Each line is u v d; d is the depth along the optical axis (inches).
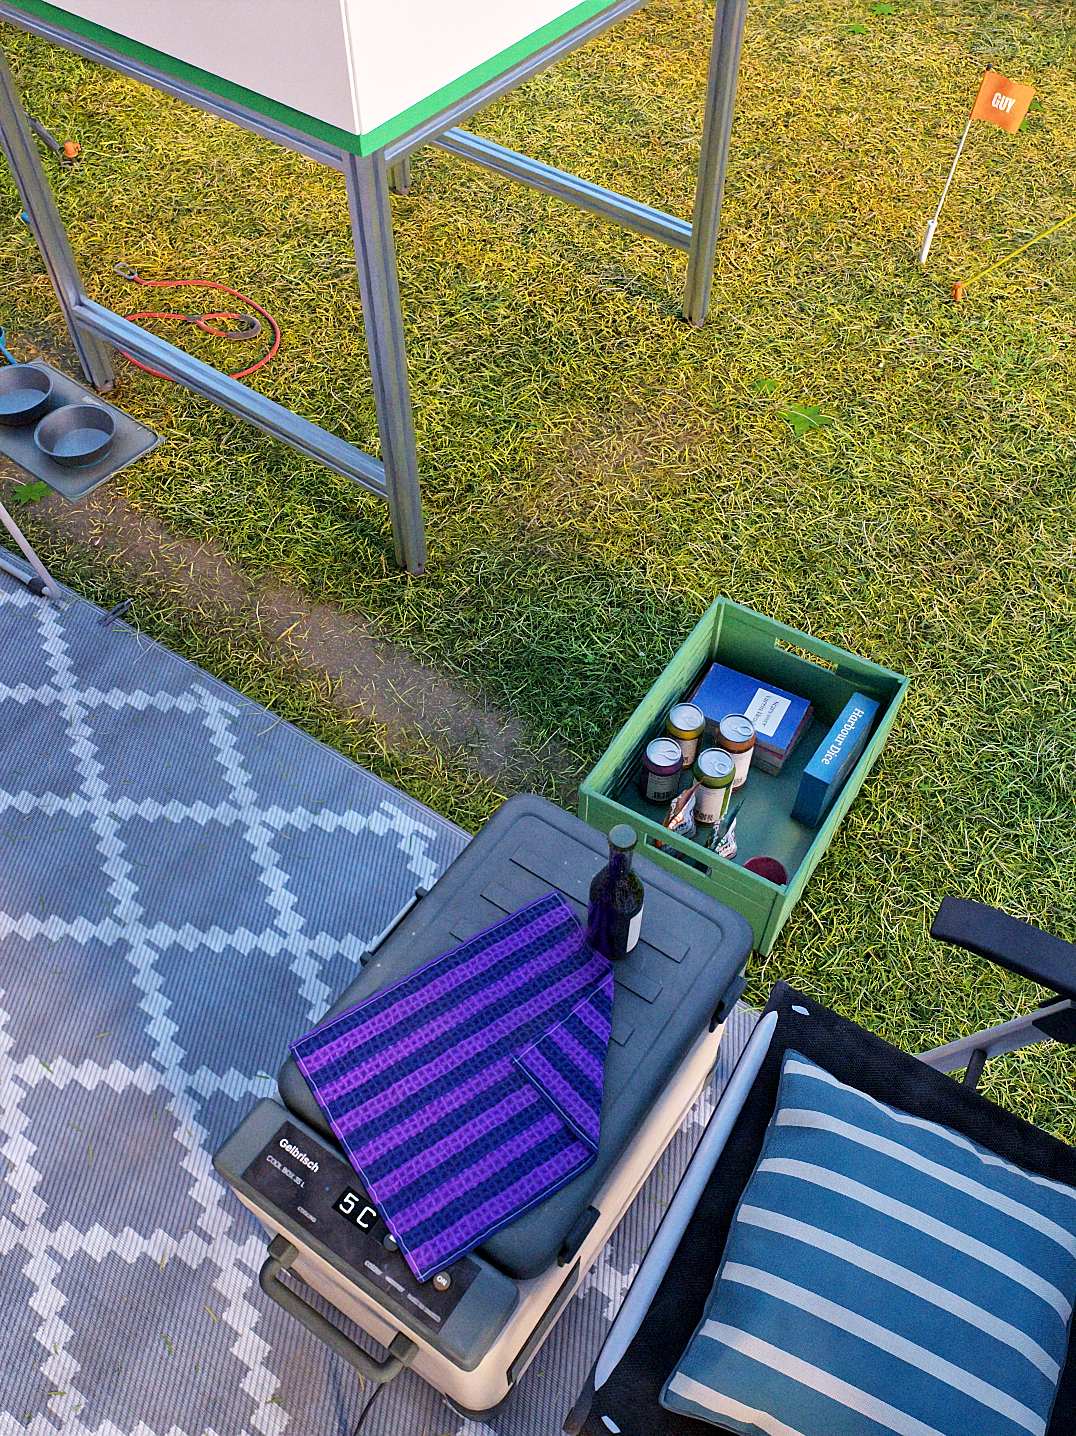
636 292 113.42
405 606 90.77
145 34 69.22
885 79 137.10
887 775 81.70
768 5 148.27
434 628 88.99
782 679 83.02
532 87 136.87
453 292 113.58
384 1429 58.94
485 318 111.63
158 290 114.30
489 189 123.32
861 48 142.12
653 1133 58.64
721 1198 46.55
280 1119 50.86
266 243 118.23
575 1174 49.26
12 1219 64.78
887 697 78.61
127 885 76.62
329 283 114.90
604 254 117.60
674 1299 44.46
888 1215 43.34
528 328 110.73
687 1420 42.10
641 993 54.05
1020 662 86.47
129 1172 66.24
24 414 101.51
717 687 82.53
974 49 141.91
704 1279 44.89
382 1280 47.12
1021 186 124.07
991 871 76.53
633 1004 53.84
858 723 77.34
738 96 135.27
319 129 65.67
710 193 99.98
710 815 77.38
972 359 107.93
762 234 118.42
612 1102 51.25
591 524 95.60
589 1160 49.49
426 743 83.19
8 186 124.99
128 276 115.13
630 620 89.90
